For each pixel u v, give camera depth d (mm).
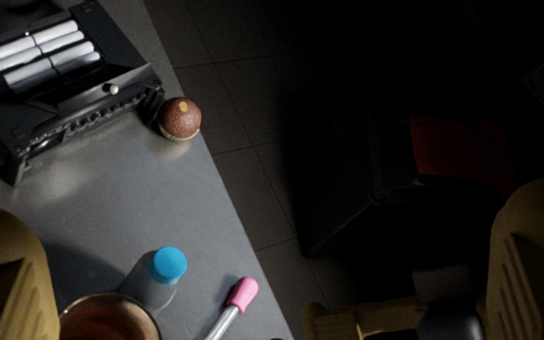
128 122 694
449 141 1509
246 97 1967
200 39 1998
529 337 88
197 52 1967
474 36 2379
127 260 619
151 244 638
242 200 1781
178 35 1967
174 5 2019
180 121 676
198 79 1918
